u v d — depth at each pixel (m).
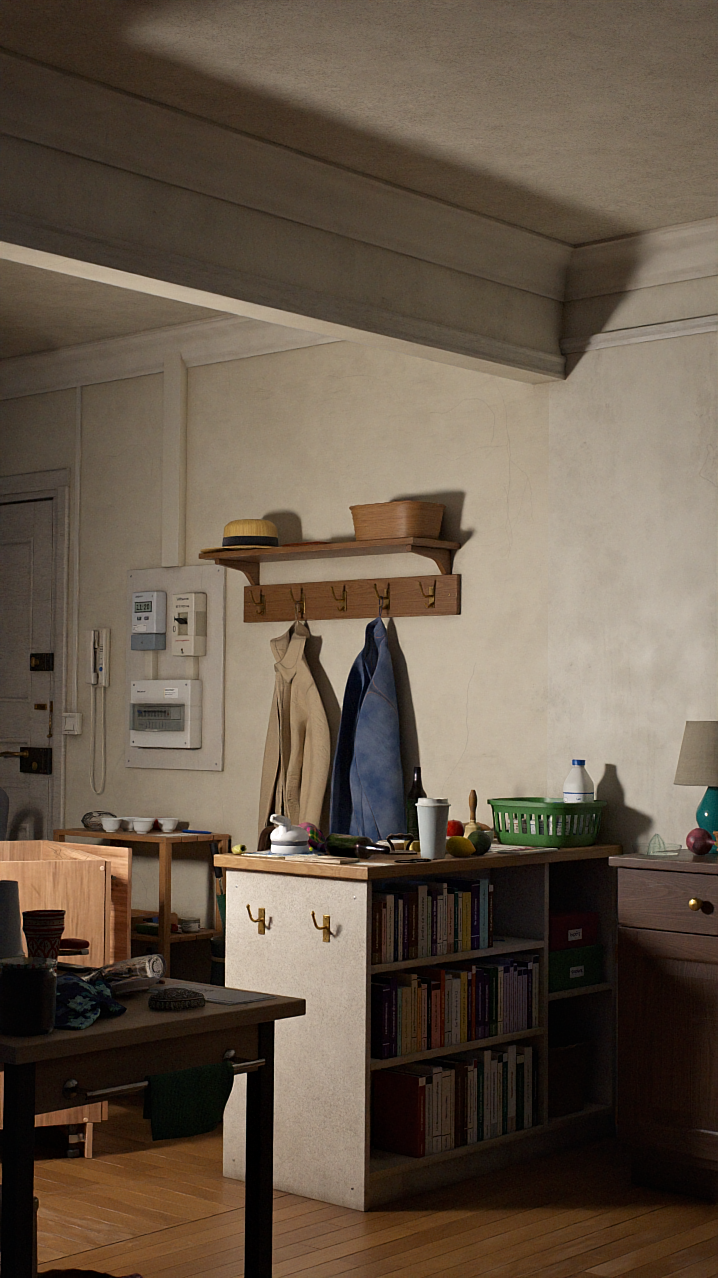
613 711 5.384
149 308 6.278
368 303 4.884
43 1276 3.352
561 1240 4.267
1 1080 4.930
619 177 4.704
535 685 5.577
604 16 3.623
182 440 6.644
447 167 4.630
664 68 3.911
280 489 6.334
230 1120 4.814
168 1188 4.701
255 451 6.423
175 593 6.649
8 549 7.352
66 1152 5.011
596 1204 4.584
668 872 4.700
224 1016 2.974
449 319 5.144
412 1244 4.225
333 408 6.181
